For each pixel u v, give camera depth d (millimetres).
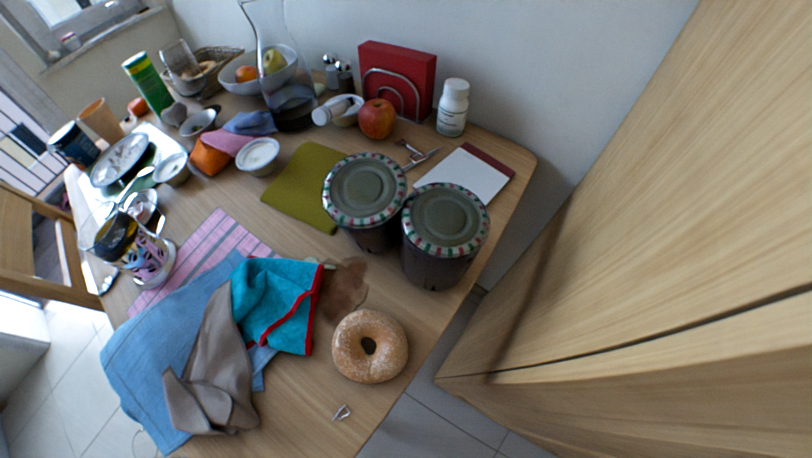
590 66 303
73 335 951
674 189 134
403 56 398
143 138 504
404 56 398
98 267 350
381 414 262
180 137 518
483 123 505
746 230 67
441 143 467
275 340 281
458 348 822
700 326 75
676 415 99
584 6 249
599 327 155
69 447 679
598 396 146
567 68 327
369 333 288
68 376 842
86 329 975
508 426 694
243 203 408
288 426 253
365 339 304
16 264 276
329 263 353
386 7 417
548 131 428
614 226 212
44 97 583
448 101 417
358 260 355
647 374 94
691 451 117
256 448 238
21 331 778
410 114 494
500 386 293
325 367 287
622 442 193
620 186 237
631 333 118
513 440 802
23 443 641
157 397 245
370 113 417
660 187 154
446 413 868
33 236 1258
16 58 456
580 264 253
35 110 573
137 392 241
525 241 684
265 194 407
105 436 734
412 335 306
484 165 431
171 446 227
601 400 147
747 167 75
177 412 232
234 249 361
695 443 108
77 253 462
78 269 430
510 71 390
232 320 278
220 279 333
